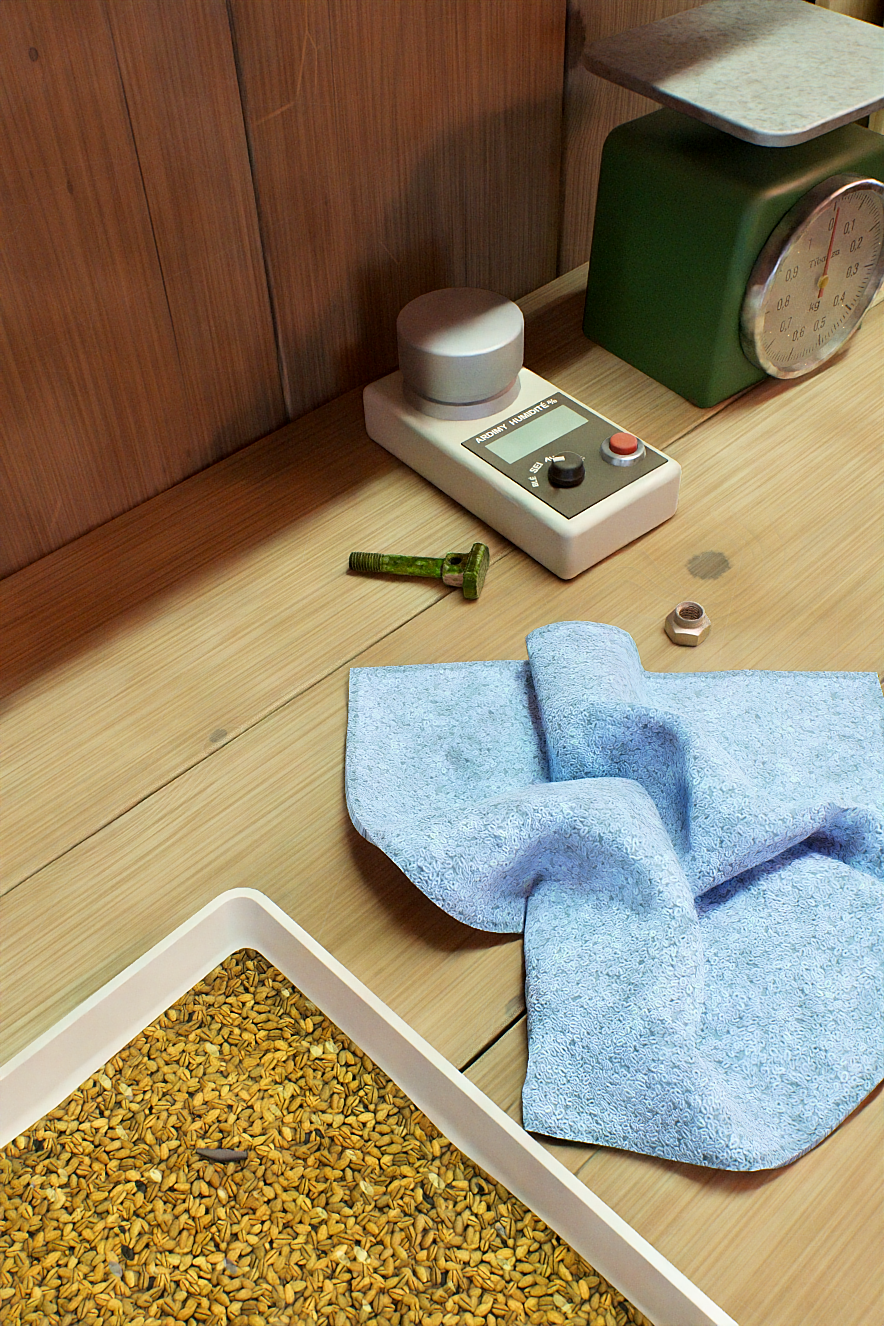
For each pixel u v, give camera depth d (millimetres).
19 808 543
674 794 511
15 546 649
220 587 638
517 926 487
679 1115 419
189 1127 437
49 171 556
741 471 691
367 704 572
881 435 710
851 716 560
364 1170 426
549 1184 406
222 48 585
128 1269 404
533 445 650
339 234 696
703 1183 424
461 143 725
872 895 466
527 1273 402
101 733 572
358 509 679
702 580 631
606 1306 394
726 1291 400
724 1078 444
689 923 445
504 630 610
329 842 526
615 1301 395
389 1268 403
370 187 694
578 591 628
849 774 538
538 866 487
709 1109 415
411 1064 440
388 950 489
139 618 624
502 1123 414
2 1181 427
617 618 614
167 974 468
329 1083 449
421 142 703
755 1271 404
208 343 669
